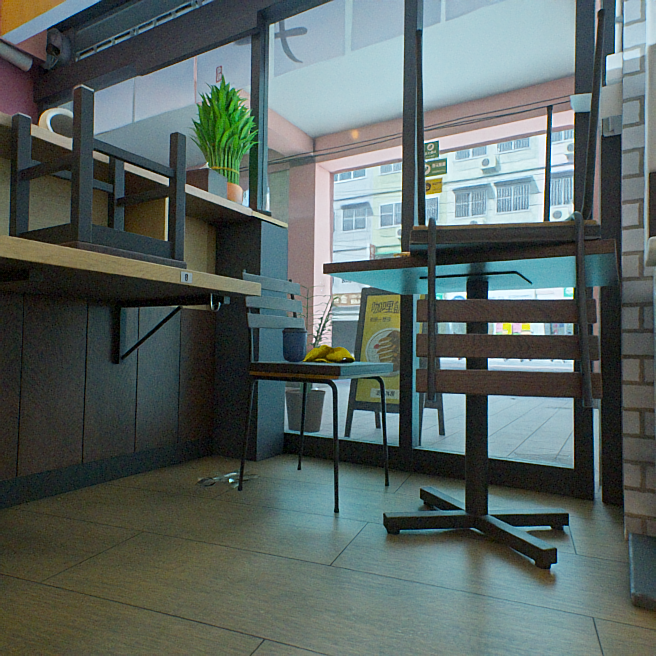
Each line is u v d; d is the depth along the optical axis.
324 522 1.479
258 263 2.266
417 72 1.100
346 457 2.248
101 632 0.911
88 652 0.853
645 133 1.294
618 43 1.625
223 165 2.521
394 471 2.097
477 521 1.406
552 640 0.908
